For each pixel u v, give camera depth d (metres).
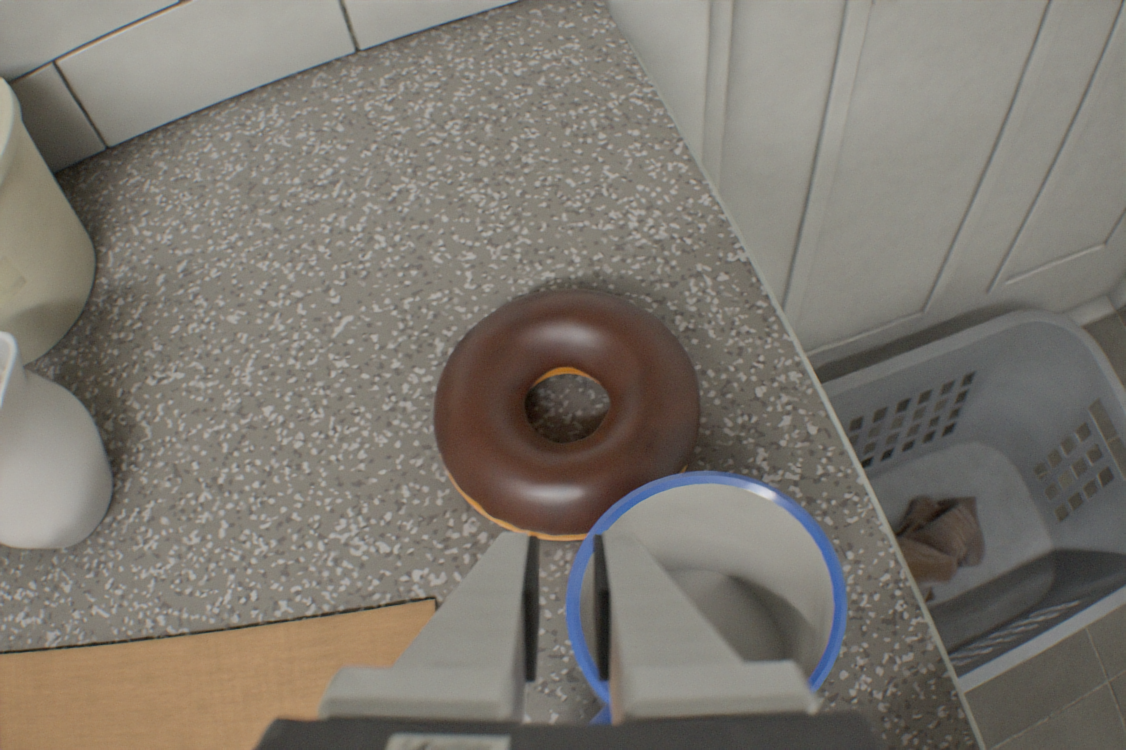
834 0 0.637
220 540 0.387
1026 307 1.313
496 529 0.380
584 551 0.274
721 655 0.131
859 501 0.372
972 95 0.794
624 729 0.100
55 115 0.452
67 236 0.419
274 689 0.353
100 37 0.427
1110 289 1.390
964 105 0.805
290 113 0.488
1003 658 0.934
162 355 0.429
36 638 0.371
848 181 0.858
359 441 0.401
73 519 0.361
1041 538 1.249
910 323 1.189
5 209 0.361
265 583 0.377
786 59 0.681
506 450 0.353
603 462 0.348
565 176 0.453
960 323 1.270
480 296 0.428
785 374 0.399
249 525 0.389
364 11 0.478
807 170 0.821
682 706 0.110
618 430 0.356
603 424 0.366
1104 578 1.071
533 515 0.349
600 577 0.172
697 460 0.386
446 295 0.429
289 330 0.428
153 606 0.375
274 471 0.398
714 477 0.281
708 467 0.384
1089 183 1.028
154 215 0.467
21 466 0.328
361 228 0.450
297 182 0.466
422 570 0.375
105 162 0.488
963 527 1.204
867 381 1.090
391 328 0.424
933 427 1.259
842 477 0.377
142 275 0.450
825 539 0.270
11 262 0.378
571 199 0.447
